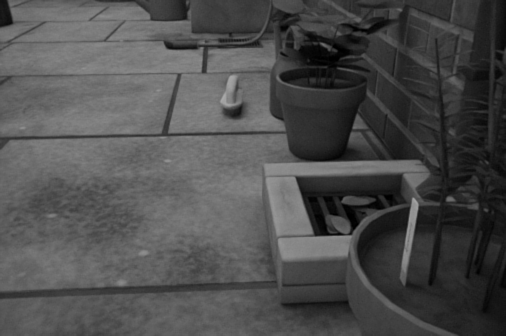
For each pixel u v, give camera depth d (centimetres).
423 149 96.5
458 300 43.4
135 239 82.9
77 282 72.7
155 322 65.2
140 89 161.1
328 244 67.9
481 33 61.7
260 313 66.8
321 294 67.6
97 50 214.0
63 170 106.8
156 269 75.5
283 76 113.7
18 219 88.7
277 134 125.6
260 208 92.1
